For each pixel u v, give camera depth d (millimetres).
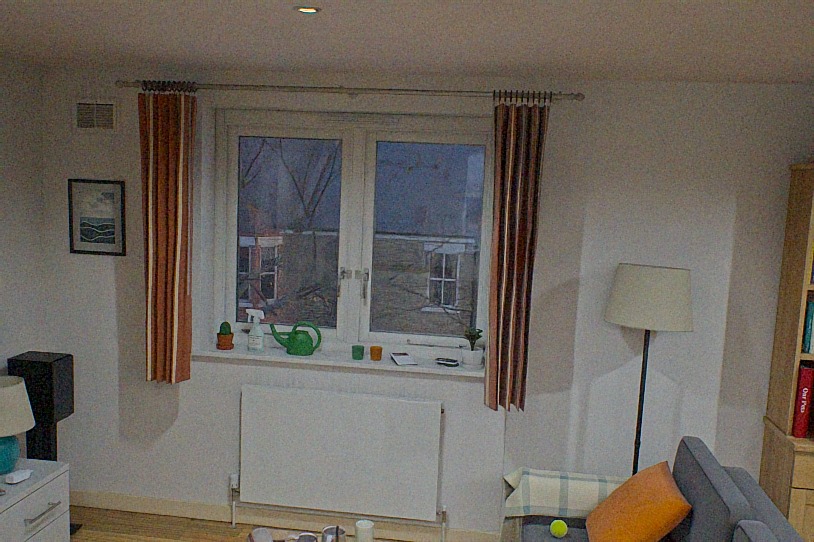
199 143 3709
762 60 2750
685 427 3548
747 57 2702
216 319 3974
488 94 3227
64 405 3601
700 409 3529
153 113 3407
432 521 3773
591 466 3631
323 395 3694
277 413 3739
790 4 1922
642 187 3447
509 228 3288
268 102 3638
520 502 3095
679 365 3518
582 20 2213
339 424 3701
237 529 3840
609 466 3619
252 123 3826
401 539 3791
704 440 3543
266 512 3875
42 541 3177
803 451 3088
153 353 3562
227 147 3874
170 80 3691
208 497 3925
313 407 3709
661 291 3157
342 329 3914
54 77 3771
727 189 3398
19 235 3684
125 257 3832
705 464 2641
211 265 3915
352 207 3805
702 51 2623
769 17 2074
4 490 2993
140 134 3411
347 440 3705
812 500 3120
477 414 3678
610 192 3469
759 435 3506
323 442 3724
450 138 3723
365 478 3716
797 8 1960
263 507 3890
